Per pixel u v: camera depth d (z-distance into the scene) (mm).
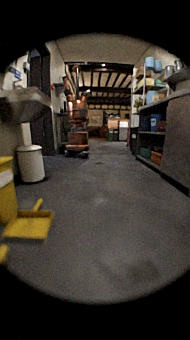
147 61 1771
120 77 5175
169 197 968
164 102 1256
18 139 1227
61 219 727
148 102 1637
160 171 1483
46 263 456
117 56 2907
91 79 5361
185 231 612
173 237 581
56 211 799
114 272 431
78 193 1035
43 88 2107
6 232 588
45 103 1068
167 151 1221
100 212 797
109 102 10470
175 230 627
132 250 526
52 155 2536
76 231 639
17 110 904
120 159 2258
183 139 980
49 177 1379
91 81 5608
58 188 1121
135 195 1008
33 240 560
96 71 4222
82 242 571
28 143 1452
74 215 765
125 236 607
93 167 1762
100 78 5278
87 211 806
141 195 1008
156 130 1799
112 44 2361
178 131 1037
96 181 1280
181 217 727
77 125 2167
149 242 564
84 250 529
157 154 1524
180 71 1277
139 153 2155
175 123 1070
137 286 371
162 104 1363
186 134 940
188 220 694
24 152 1088
